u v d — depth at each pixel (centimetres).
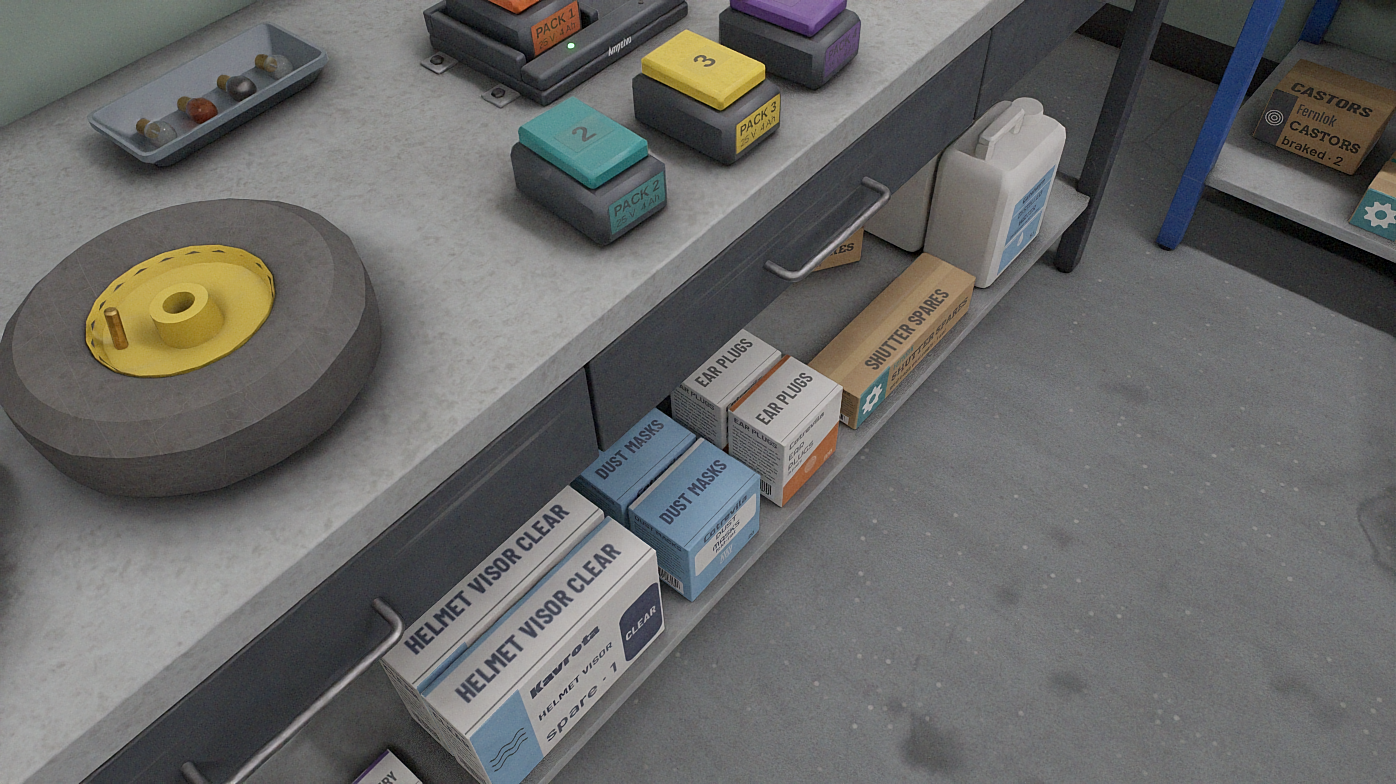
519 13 97.6
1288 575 165.1
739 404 146.0
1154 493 175.8
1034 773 146.6
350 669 74.1
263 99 97.6
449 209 90.1
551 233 87.6
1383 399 186.9
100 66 104.5
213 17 110.9
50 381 68.6
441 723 117.9
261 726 74.6
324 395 70.8
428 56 105.4
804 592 166.0
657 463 141.8
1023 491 176.9
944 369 194.8
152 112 98.9
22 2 96.3
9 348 70.8
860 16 107.5
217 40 108.6
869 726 151.7
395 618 76.5
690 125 91.5
